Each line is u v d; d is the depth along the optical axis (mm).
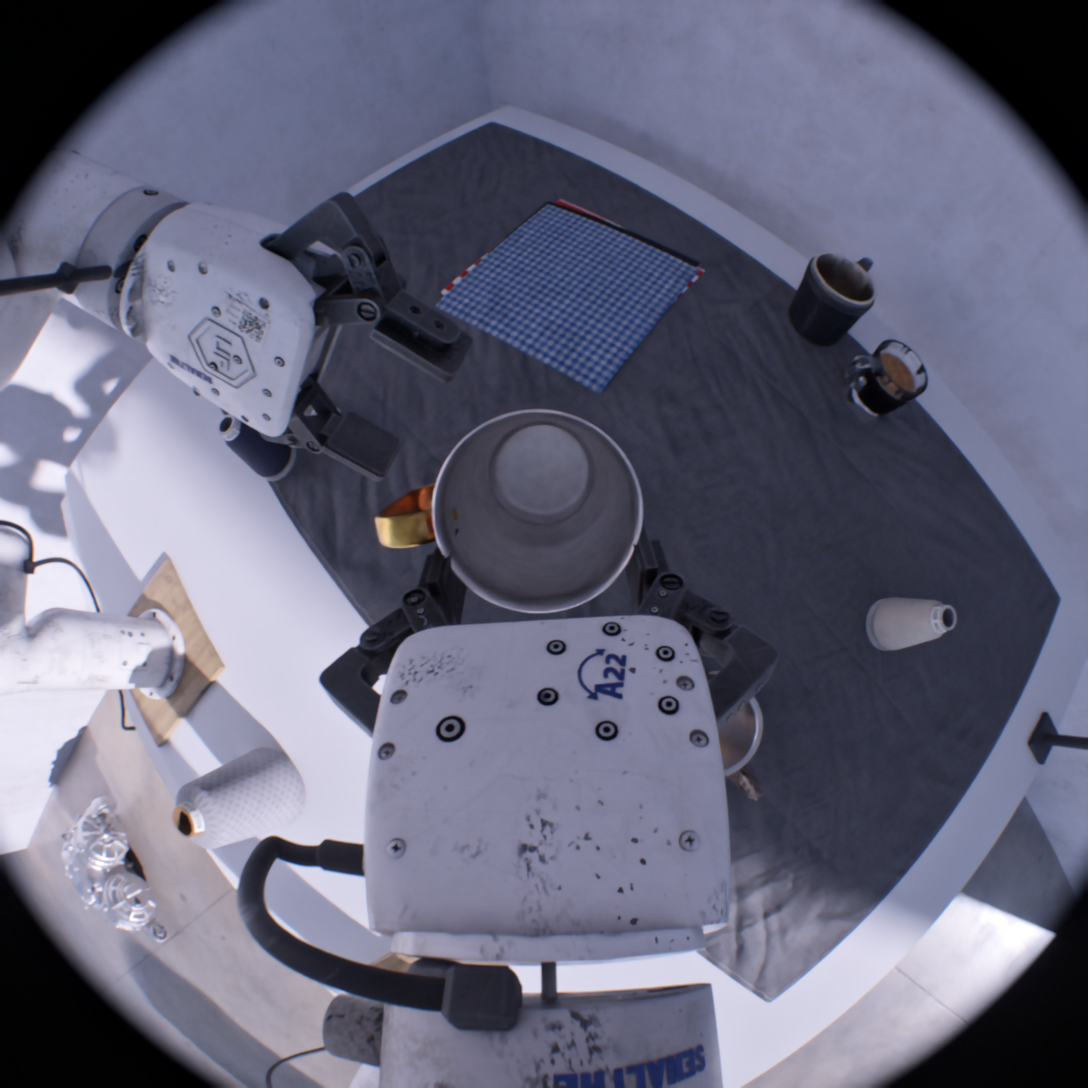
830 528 469
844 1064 774
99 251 110
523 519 289
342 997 67
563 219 584
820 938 361
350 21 449
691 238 570
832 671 436
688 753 103
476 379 531
